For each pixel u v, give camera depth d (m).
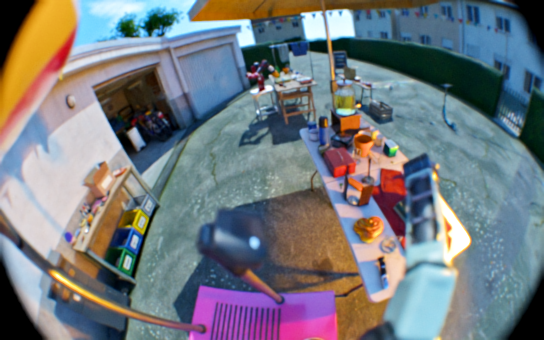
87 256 0.990
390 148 1.091
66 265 0.554
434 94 3.705
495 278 0.458
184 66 4.193
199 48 4.271
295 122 3.453
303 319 0.601
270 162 2.601
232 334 0.571
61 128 0.951
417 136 2.375
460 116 2.585
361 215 0.858
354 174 1.099
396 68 6.342
